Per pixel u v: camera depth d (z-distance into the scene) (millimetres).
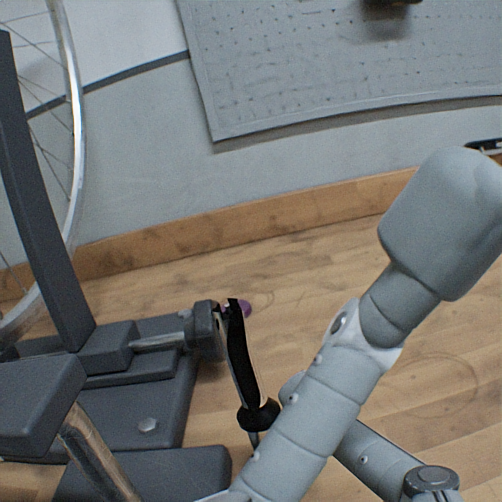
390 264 73
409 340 328
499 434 199
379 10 559
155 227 695
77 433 134
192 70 620
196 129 656
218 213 685
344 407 71
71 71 526
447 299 67
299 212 683
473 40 564
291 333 393
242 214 685
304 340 375
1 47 252
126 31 591
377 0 506
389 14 560
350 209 679
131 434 264
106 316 545
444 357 291
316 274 510
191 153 671
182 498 200
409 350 315
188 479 214
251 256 635
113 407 300
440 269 64
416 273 66
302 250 605
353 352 74
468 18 549
